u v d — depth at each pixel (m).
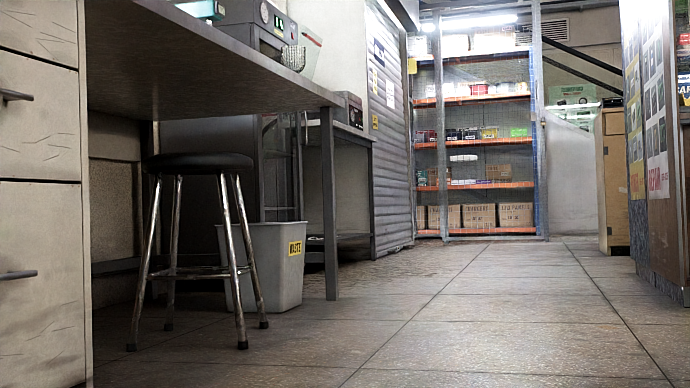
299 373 1.404
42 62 1.025
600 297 2.367
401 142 5.764
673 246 2.139
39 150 1.011
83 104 1.114
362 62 4.461
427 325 1.919
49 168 1.030
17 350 0.954
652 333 1.707
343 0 4.503
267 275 2.241
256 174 2.821
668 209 2.193
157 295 2.742
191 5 2.011
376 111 4.873
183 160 1.693
